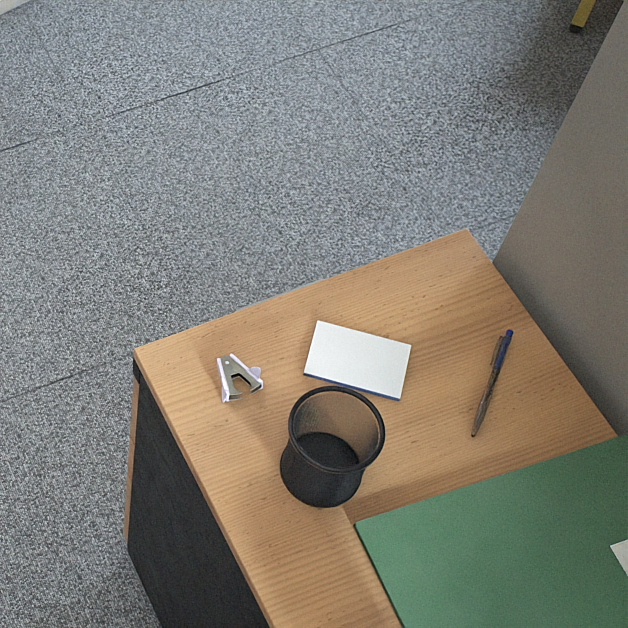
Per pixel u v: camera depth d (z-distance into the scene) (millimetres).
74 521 1863
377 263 1390
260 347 1332
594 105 1172
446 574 1181
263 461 1258
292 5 2460
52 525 1860
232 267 2114
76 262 2124
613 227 1206
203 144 2265
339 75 2354
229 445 1269
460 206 2179
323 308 1359
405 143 2260
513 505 1219
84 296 2086
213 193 2203
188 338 1340
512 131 2272
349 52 2387
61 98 2332
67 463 1916
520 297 1408
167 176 2225
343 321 1349
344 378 1303
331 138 2269
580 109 1194
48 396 1981
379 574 1182
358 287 1373
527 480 1233
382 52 2386
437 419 1282
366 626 1163
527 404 1290
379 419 1171
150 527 1578
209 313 2064
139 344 2032
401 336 1337
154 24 2436
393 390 1294
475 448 1263
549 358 1320
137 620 1778
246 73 2361
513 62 2366
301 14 2445
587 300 1287
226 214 2176
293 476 1213
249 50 2394
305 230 2155
